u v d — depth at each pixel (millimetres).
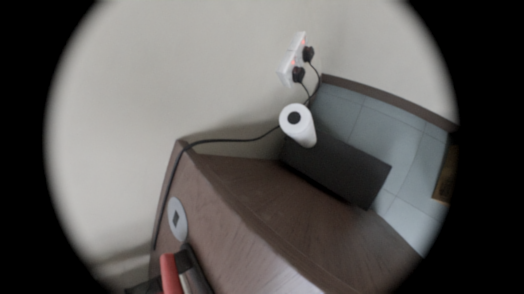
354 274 79
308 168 405
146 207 206
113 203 147
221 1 142
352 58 422
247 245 95
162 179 216
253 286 82
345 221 216
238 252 98
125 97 121
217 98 237
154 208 223
